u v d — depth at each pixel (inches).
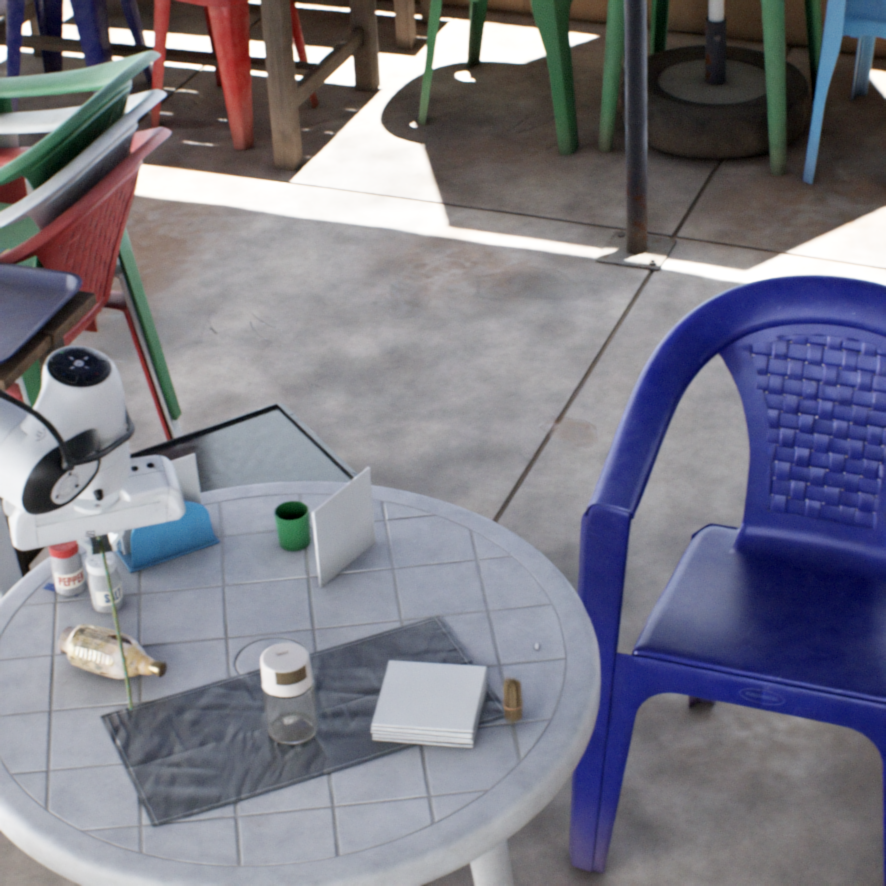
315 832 93.49
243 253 197.68
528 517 160.87
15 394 147.65
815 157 203.28
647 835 131.88
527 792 95.32
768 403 126.91
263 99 226.71
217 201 206.90
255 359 181.67
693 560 128.21
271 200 206.51
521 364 179.18
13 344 127.59
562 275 191.61
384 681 100.35
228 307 189.34
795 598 124.79
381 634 104.97
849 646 120.33
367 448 169.57
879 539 126.48
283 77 206.01
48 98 230.22
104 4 217.45
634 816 133.38
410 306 188.06
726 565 127.77
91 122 140.41
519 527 159.85
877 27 197.08
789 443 127.20
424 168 210.88
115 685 102.48
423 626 105.37
